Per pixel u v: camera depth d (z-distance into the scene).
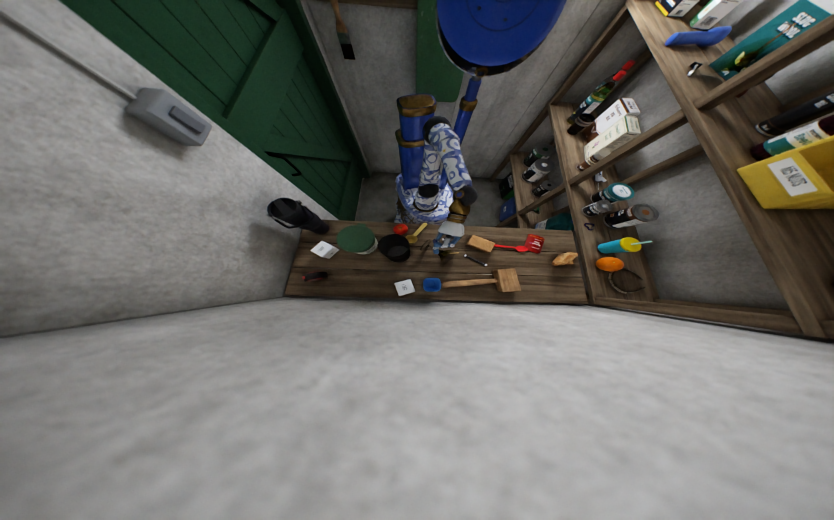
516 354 0.218
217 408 0.116
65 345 0.201
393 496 0.073
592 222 0.808
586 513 0.069
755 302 0.525
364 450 0.091
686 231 0.668
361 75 0.947
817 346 0.290
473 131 1.281
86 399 0.120
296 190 0.713
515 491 0.076
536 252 0.758
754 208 0.384
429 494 0.074
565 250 0.772
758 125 0.459
